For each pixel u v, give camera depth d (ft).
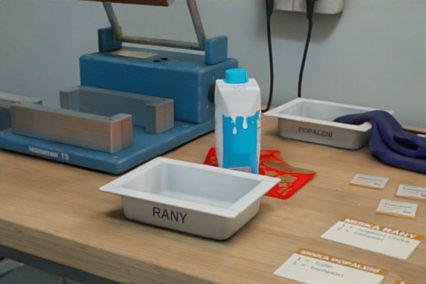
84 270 2.751
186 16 4.971
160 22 5.097
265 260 2.571
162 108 3.790
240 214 2.777
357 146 3.799
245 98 3.193
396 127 3.873
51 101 5.861
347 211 3.012
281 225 2.869
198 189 3.103
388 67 4.318
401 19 4.202
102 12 5.346
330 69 4.516
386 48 4.294
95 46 5.467
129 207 2.870
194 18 3.972
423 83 4.233
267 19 4.402
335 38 4.445
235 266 2.525
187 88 3.950
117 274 2.662
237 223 2.770
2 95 5.618
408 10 4.168
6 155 3.707
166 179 3.168
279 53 4.672
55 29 5.634
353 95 4.481
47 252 2.835
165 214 2.792
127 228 2.833
